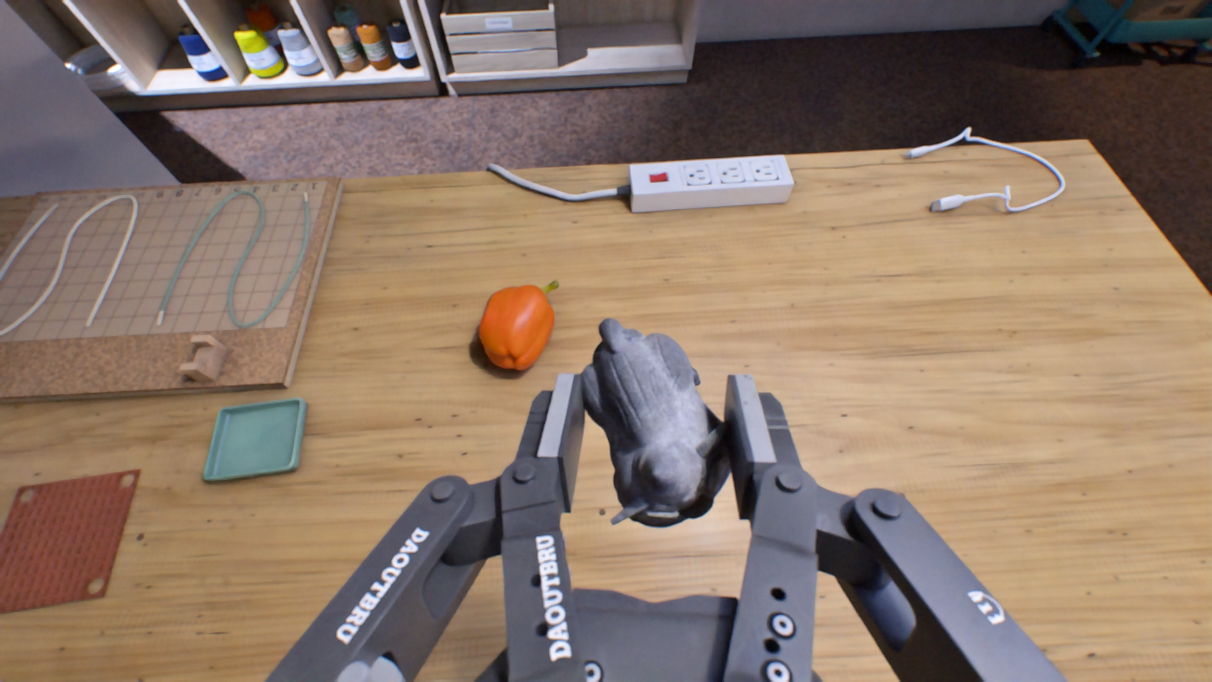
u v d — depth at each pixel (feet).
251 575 1.466
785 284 1.924
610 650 0.283
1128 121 5.876
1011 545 1.456
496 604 1.414
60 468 1.637
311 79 6.067
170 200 2.150
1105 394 1.675
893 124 5.948
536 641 0.271
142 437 1.683
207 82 6.087
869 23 6.736
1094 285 1.888
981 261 1.954
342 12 5.883
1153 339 1.771
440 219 2.129
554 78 6.298
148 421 1.710
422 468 1.608
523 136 6.002
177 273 1.943
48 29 6.045
